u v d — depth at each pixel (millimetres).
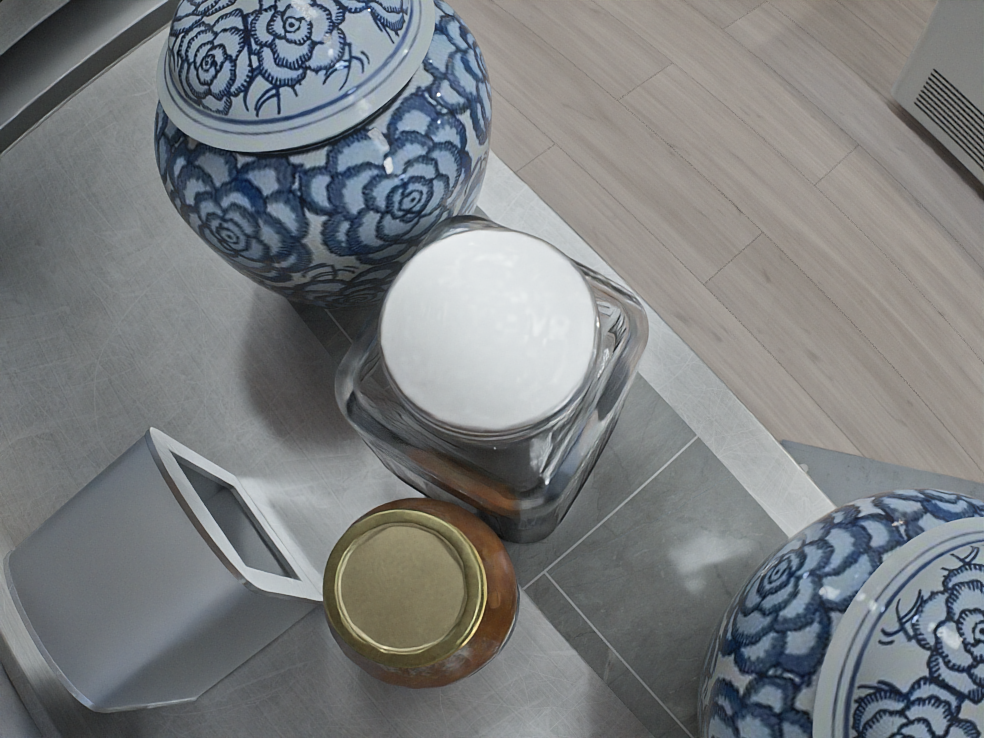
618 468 500
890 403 1406
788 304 1492
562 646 466
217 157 369
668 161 1621
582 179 1616
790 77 1691
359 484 510
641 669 454
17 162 633
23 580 346
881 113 1646
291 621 466
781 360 1453
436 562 330
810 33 1740
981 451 1354
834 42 1728
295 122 339
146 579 343
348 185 367
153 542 348
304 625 479
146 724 458
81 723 416
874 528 295
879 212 1553
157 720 459
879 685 226
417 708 457
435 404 328
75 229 598
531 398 327
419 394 330
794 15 1764
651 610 467
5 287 585
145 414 536
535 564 482
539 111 1685
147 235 589
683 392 517
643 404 513
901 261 1509
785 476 492
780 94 1673
